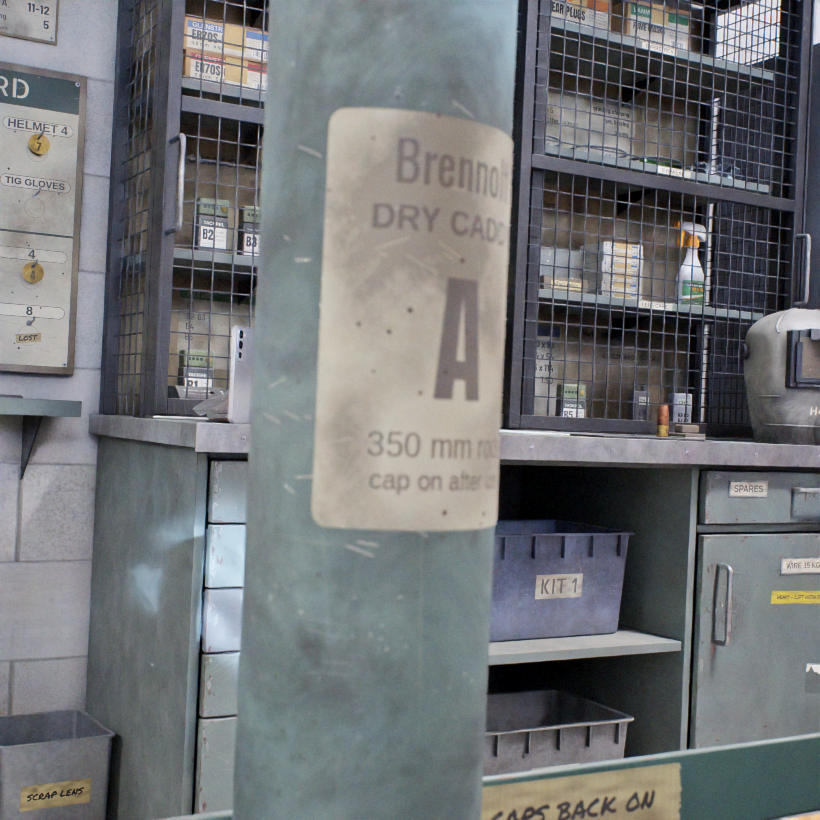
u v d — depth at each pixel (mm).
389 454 268
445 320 272
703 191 2853
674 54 2917
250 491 288
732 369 3195
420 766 271
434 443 271
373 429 268
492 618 2401
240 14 2668
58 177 2458
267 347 282
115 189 2503
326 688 268
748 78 3072
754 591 2579
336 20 271
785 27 2992
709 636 2517
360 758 267
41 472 2481
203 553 1987
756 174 3240
